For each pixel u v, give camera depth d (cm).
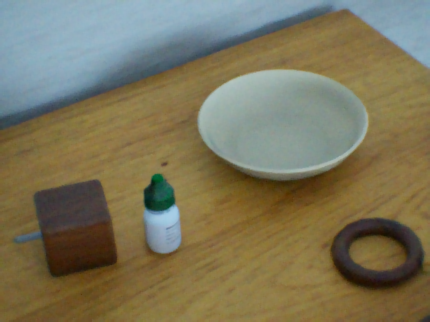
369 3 90.9
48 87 77.3
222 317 59.6
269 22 85.7
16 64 74.6
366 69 79.3
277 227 65.5
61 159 71.9
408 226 65.1
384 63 79.9
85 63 77.9
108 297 61.2
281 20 86.3
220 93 72.8
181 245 64.6
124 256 63.9
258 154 70.7
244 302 60.5
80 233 60.7
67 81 78.0
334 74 78.9
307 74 74.0
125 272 62.8
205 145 72.5
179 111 75.8
